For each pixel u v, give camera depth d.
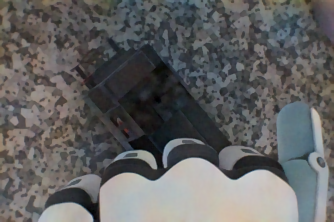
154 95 0.256
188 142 0.215
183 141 0.227
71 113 0.296
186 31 0.314
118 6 0.305
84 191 0.195
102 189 0.188
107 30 0.303
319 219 0.208
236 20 0.322
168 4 0.312
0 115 0.286
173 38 0.312
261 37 0.326
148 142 0.273
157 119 0.256
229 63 0.320
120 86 0.263
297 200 0.210
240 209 0.183
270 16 0.328
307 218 0.206
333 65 0.337
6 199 0.285
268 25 0.327
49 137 0.292
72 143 0.295
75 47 0.298
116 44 0.290
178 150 0.196
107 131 0.300
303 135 0.230
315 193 0.215
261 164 0.194
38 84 0.292
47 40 0.294
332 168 0.333
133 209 0.181
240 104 0.320
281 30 0.329
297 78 0.330
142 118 0.256
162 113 0.255
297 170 0.219
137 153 0.229
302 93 0.330
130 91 0.254
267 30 0.327
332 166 0.333
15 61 0.290
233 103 0.319
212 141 0.282
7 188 0.285
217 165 0.195
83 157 0.296
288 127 0.234
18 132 0.288
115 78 0.262
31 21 0.293
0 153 0.285
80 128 0.296
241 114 0.320
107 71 0.270
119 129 0.268
